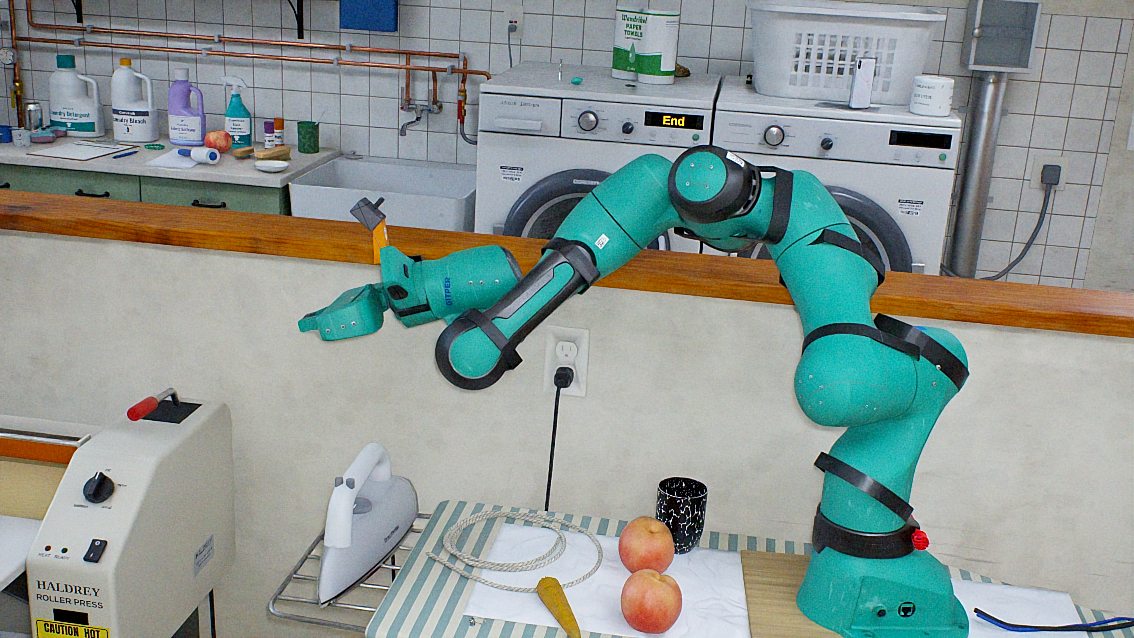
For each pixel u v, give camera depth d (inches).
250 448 81.72
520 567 67.41
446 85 174.76
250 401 80.66
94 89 175.60
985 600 67.23
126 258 78.96
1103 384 71.51
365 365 78.57
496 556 68.94
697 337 74.53
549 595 63.39
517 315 64.91
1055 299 72.44
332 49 175.79
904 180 137.79
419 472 80.27
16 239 79.79
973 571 76.27
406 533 71.94
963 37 161.86
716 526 78.10
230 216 80.77
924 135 135.80
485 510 74.50
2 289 81.06
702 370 75.11
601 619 63.32
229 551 79.42
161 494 68.79
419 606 63.80
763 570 68.31
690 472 77.26
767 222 63.27
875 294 71.62
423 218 157.28
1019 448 73.45
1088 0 158.25
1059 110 162.83
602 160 142.50
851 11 139.10
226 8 176.43
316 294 77.62
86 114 175.42
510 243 78.01
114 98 173.63
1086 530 74.33
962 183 164.29
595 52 170.08
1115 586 75.11
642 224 66.26
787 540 77.61
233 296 78.57
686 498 68.35
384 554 69.02
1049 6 159.19
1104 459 72.84
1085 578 75.26
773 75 144.25
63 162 161.76
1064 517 74.30
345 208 158.51
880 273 62.26
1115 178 164.29
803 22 140.87
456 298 67.69
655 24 148.17
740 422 75.73
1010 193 167.02
